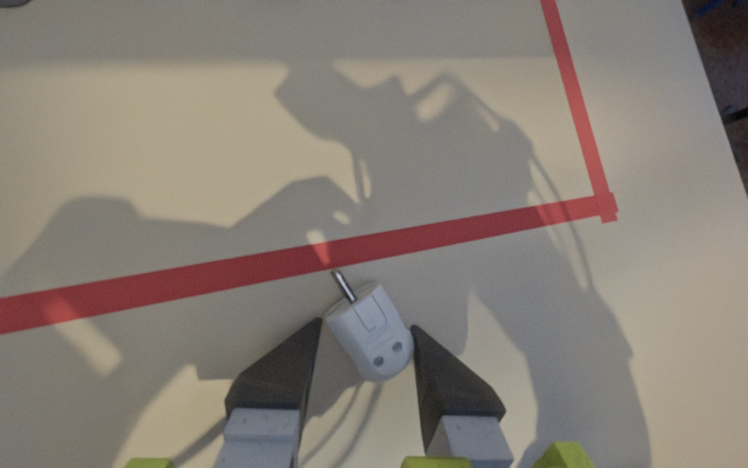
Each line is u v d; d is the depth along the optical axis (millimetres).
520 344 183
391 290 168
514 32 220
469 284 180
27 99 138
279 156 163
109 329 133
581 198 212
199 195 150
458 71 202
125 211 141
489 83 207
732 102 1651
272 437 84
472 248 185
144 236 142
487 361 176
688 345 217
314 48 178
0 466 118
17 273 128
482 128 200
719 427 213
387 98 185
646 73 251
